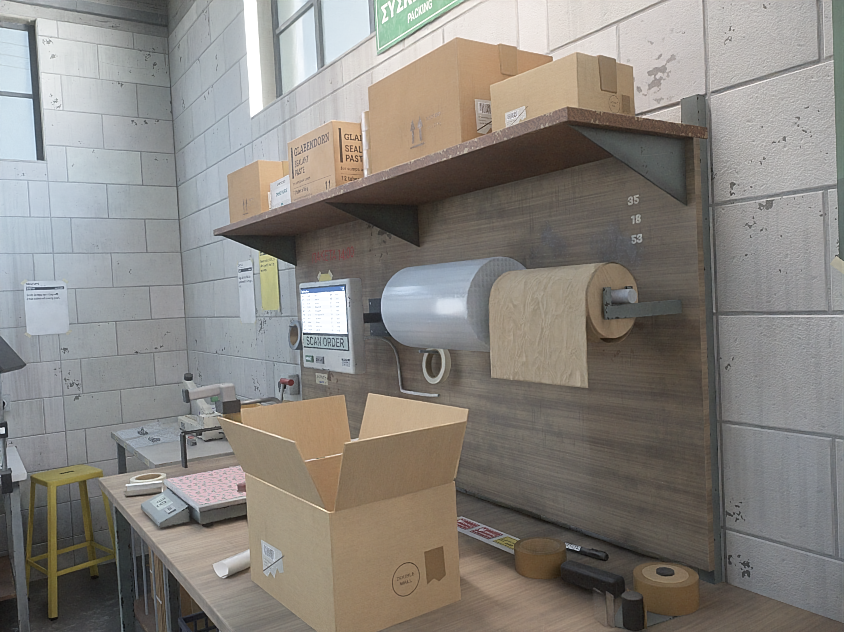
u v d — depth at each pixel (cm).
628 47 141.0
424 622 119.9
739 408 125.7
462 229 182.7
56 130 389.3
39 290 384.5
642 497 139.1
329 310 204.7
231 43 331.5
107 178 403.9
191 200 402.3
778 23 115.6
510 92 130.7
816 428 114.6
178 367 426.4
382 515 118.0
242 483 187.1
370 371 228.6
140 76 413.8
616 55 143.7
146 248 416.2
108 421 404.5
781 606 119.1
